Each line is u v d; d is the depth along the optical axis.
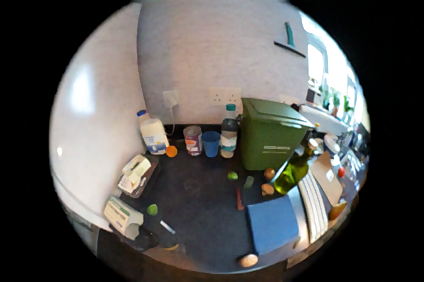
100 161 0.205
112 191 0.237
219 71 0.367
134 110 0.381
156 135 0.381
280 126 0.218
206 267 0.108
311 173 0.279
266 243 0.139
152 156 0.367
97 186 0.169
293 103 0.377
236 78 0.378
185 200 0.280
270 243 0.135
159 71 0.373
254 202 0.260
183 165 0.396
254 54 0.291
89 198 0.114
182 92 0.443
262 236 0.161
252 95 0.416
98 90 0.158
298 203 0.213
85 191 0.106
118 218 0.142
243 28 0.211
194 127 0.420
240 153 0.436
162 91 0.442
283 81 0.337
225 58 0.326
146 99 0.471
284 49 0.228
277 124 0.212
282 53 0.247
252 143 0.276
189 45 0.293
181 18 0.184
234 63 0.335
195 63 0.351
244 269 0.089
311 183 0.245
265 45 0.247
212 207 0.261
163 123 0.566
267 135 0.243
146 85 0.418
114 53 0.148
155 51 0.301
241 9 0.126
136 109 0.394
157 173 0.346
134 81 0.333
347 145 0.312
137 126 0.417
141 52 0.291
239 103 0.444
